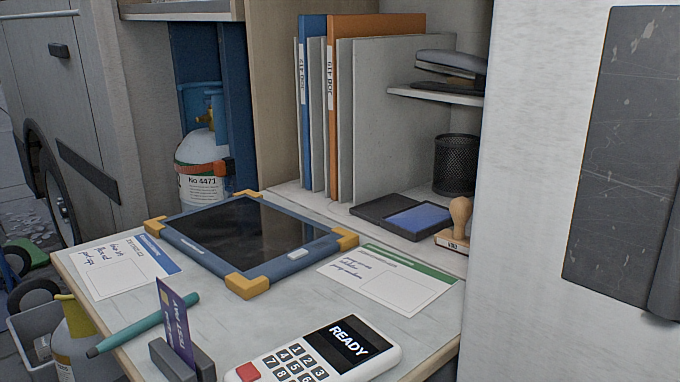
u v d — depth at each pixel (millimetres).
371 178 783
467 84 722
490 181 357
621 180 284
